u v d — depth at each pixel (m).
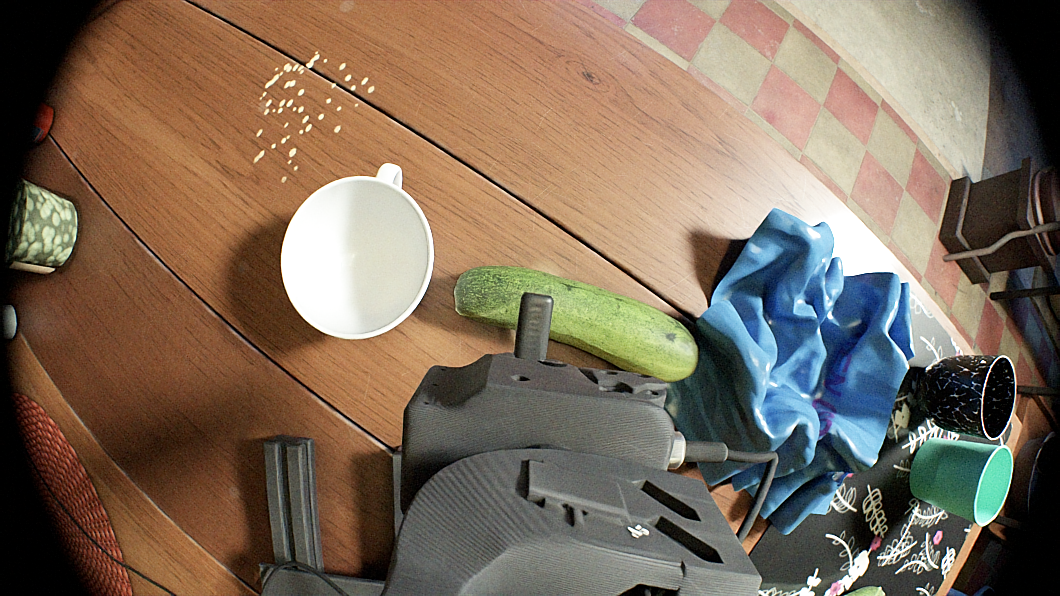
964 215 1.170
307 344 0.327
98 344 0.305
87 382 0.301
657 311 0.317
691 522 0.086
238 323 0.322
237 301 0.322
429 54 0.345
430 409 0.110
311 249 0.297
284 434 0.321
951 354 0.382
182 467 0.310
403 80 0.342
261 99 0.330
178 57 0.323
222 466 0.314
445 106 0.344
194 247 0.320
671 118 0.361
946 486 0.313
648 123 0.359
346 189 0.284
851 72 1.243
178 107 0.322
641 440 0.110
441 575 0.064
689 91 0.364
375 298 0.325
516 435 0.109
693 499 0.097
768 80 1.203
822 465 0.318
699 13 1.193
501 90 0.349
